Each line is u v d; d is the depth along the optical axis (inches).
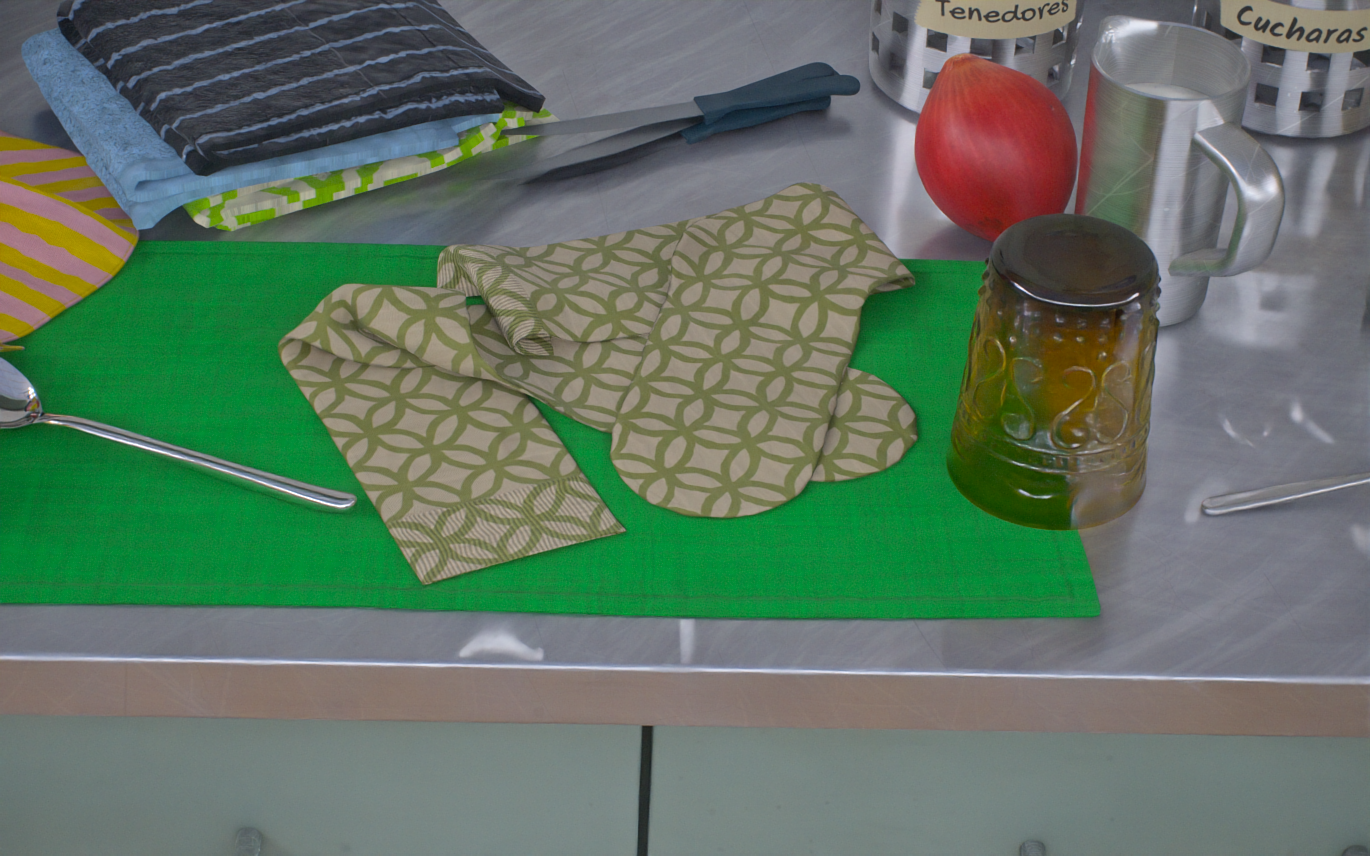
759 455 45.90
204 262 49.99
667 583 43.56
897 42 54.44
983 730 42.95
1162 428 47.32
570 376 47.55
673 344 48.23
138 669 41.93
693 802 44.66
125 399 46.72
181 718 43.46
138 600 42.75
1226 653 42.87
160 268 49.79
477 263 48.85
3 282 48.87
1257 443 47.10
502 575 43.55
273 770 44.10
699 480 45.47
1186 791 44.73
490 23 57.28
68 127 52.61
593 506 44.85
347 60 52.09
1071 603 43.57
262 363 47.67
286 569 43.46
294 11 53.46
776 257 50.17
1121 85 47.08
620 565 43.86
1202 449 46.90
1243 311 50.17
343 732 43.69
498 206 51.90
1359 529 45.38
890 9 54.28
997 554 44.44
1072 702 42.65
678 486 45.32
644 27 57.40
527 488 45.10
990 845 45.32
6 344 47.81
